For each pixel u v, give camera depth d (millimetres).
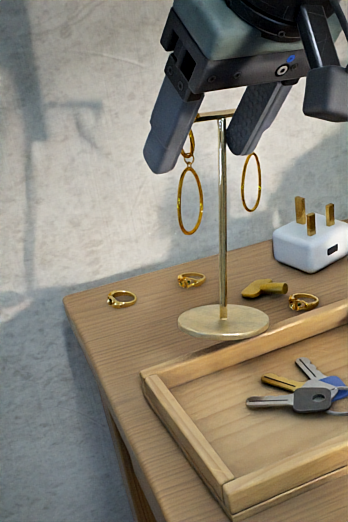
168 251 650
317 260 592
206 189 634
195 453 408
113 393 491
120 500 772
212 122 606
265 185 655
